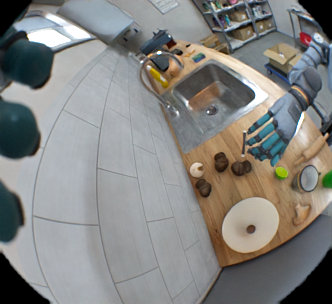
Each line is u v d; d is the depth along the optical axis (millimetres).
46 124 136
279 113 149
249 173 362
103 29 582
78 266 65
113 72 486
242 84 506
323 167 147
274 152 168
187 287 133
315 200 138
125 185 224
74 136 181
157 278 124
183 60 893
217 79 783
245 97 567
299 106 126
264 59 1225
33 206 69
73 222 106
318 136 188
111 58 582
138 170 282
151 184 290
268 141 171
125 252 131
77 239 94
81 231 106
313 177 155
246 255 232
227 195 384
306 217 136
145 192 257
